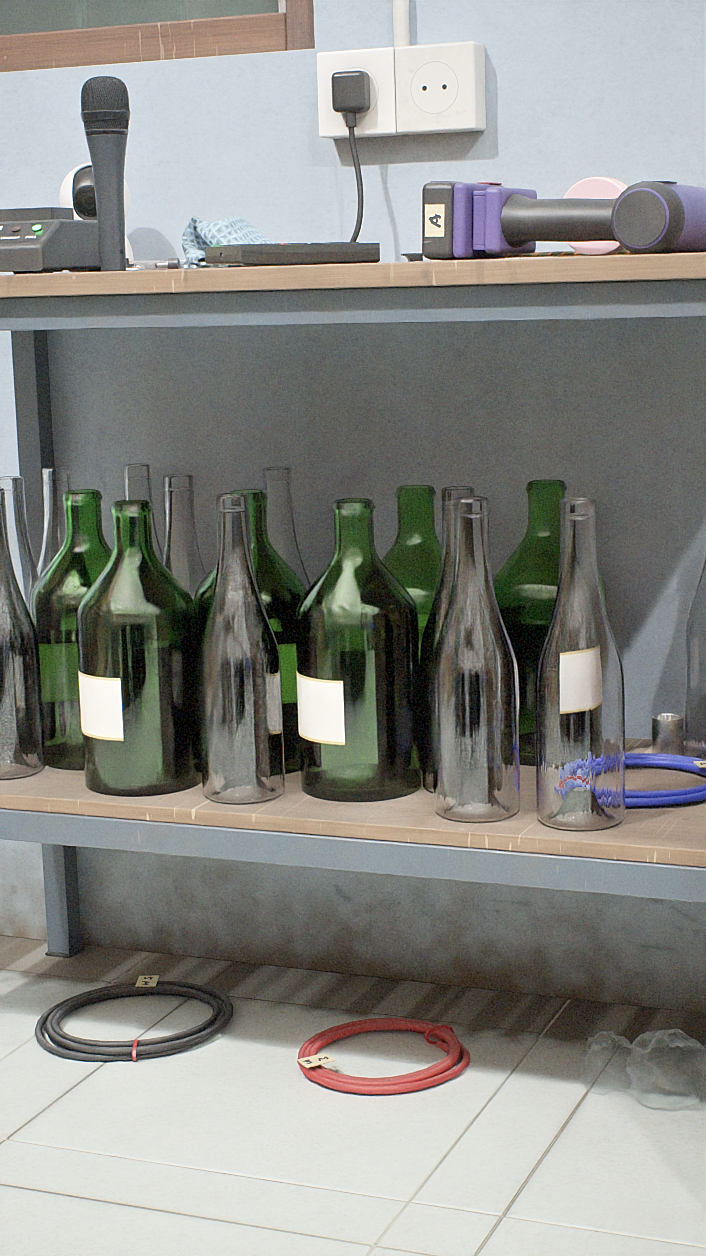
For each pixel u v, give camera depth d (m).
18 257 1.947
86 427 2.349
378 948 2.326
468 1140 1.890
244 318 1.802
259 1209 1.765
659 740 2.047
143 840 1.938
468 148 2.119
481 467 2.176
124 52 2.272
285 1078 2.049
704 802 1.883
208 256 1.811
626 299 1.669
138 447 2.328
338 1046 2.129
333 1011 2.230
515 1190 1.786
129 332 2.307
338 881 2.330
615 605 2.147
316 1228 1.727
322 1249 1.689
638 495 2.116
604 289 1.675
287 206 2.207
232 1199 1.785
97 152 1.873
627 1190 1.779
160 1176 1.835
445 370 2.172
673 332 2.072
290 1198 1.784
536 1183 1.798
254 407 2.264
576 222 1.702
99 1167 1.858
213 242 1.944
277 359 2.243
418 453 2.200
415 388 2.188
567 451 2.137
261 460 2.273
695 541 2.102
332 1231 1.720
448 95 2.078
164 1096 2.014
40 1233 1.733
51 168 2.307
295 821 1.875
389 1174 1.825
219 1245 1.702
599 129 2.063
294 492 2.264
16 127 2.315
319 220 2.196
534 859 1.789
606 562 2.142
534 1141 1.884
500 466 2.167
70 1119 1.966
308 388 2.235
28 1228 1.743
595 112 2.062
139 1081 2.053
